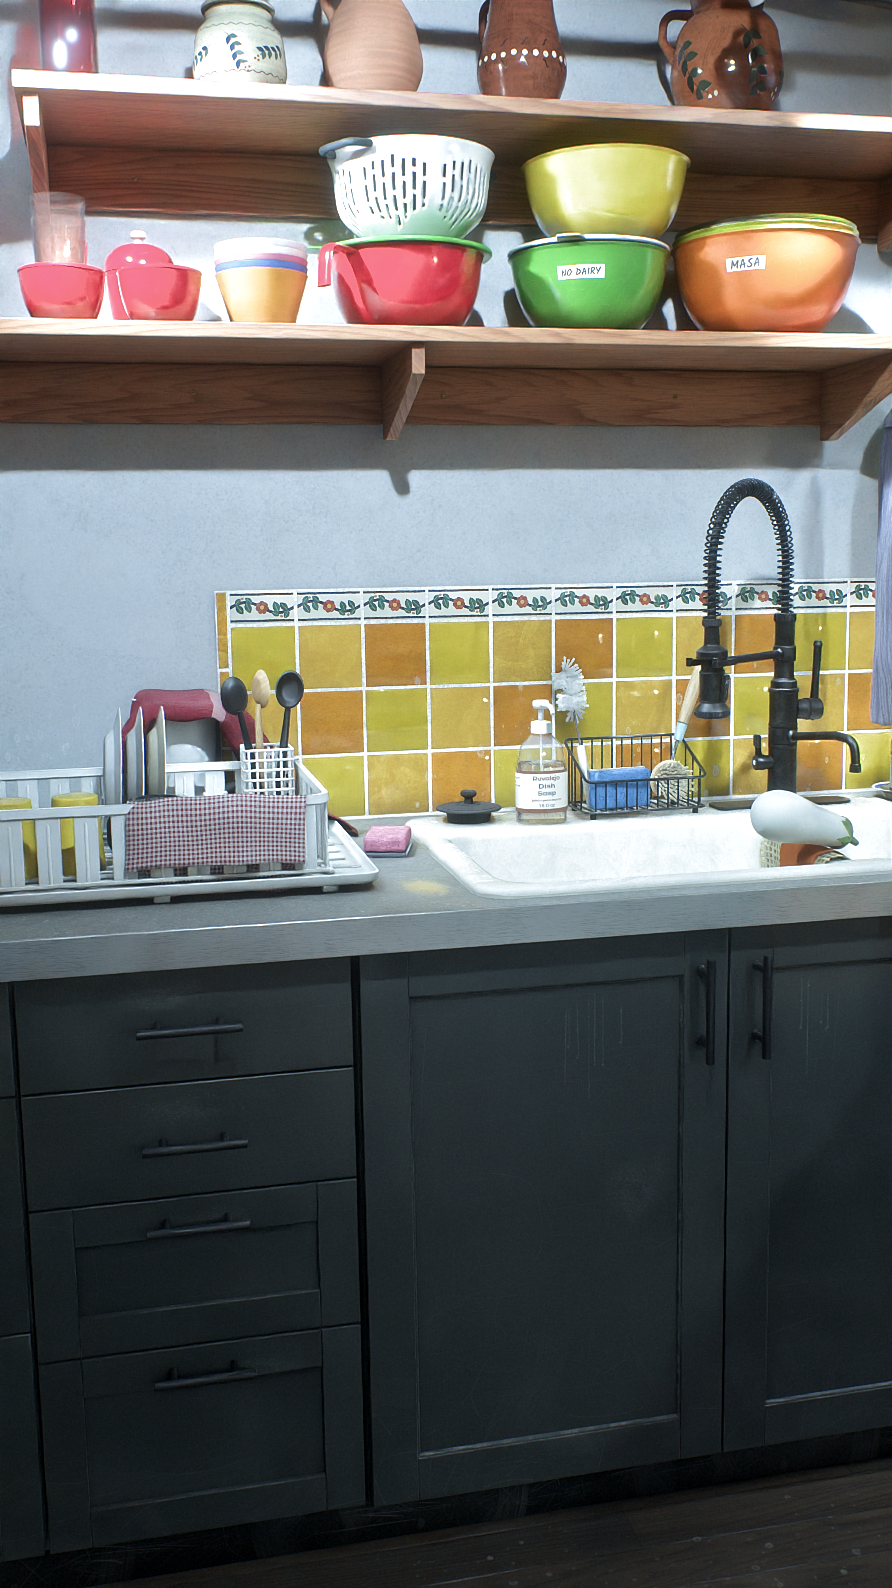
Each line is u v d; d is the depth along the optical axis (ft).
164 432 7.630
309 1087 6.016
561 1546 6.604
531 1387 6.472
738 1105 6.468
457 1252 6.297
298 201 7.543
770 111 7.127
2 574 7.556
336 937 5.862
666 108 7.011
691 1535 6.664
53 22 7.228
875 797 8.327
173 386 7.541
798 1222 6.650
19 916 5.978
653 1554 6.541
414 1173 6.198
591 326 7.310
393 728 8.097
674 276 8.109
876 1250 6.765
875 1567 6.433
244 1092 5.957
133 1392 6.069
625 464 8.206
